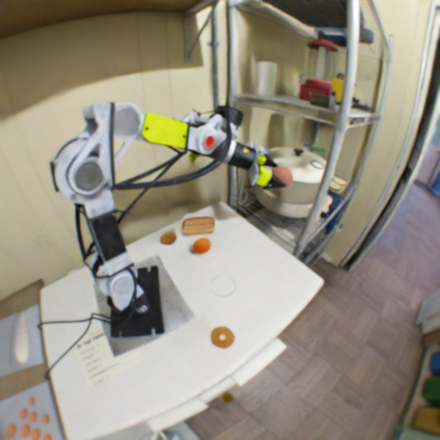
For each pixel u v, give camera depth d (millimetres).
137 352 263
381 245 1527
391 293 1075
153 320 312
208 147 296
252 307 358
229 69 495
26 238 321
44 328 239
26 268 339
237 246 499
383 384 501
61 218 394
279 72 623
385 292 1100
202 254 477
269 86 475
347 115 294
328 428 387
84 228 461
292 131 902
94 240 225
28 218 312
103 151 164
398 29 320
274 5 324
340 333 929
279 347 293
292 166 604
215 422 522
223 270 437
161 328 300
